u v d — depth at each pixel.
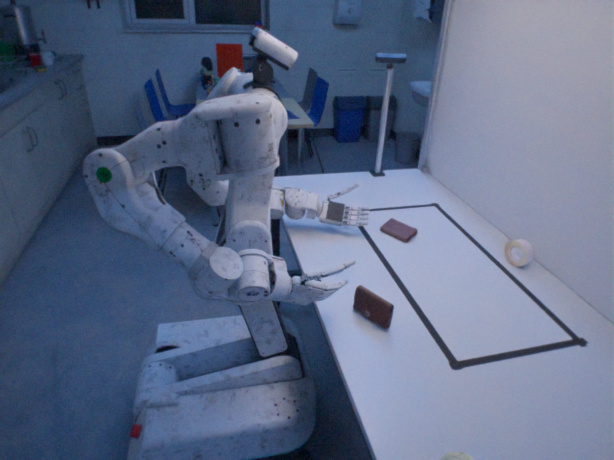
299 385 1.355
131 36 3.950
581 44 1.133
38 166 2.826
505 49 1.428
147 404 1.272
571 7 1.151
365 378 0.936
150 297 2.290
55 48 3.853
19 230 2.477
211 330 1.557
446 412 0.865
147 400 1.292
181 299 2.286
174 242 0.829
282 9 4.127
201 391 1.320
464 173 1.736
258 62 0.912
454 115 1.766
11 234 2.374
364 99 4.548
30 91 2.683
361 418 0.847
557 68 1.222
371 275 1.278
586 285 1.194
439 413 0.862
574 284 1.236
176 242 0.830
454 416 0.857
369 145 4.673
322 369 1.899
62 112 3.375
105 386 1.770
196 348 1.444
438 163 1.927
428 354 1.005
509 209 1.488
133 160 0.778
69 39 3.844
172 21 4.152
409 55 4.307
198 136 0.752
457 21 1.678
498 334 1.071
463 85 1.684
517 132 1.413
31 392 1.724
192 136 0.752
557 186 1.267
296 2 4.123
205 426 1.214
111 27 3.874
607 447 0.801
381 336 1.053
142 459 1.182
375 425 0.834
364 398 0.890
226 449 1.235
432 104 1.884
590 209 1.159
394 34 4.488
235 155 0.791
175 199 3.341
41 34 3.771
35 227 2.853
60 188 3.385
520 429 0.834
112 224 0.797
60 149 3.271
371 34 4.436
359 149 4.543
